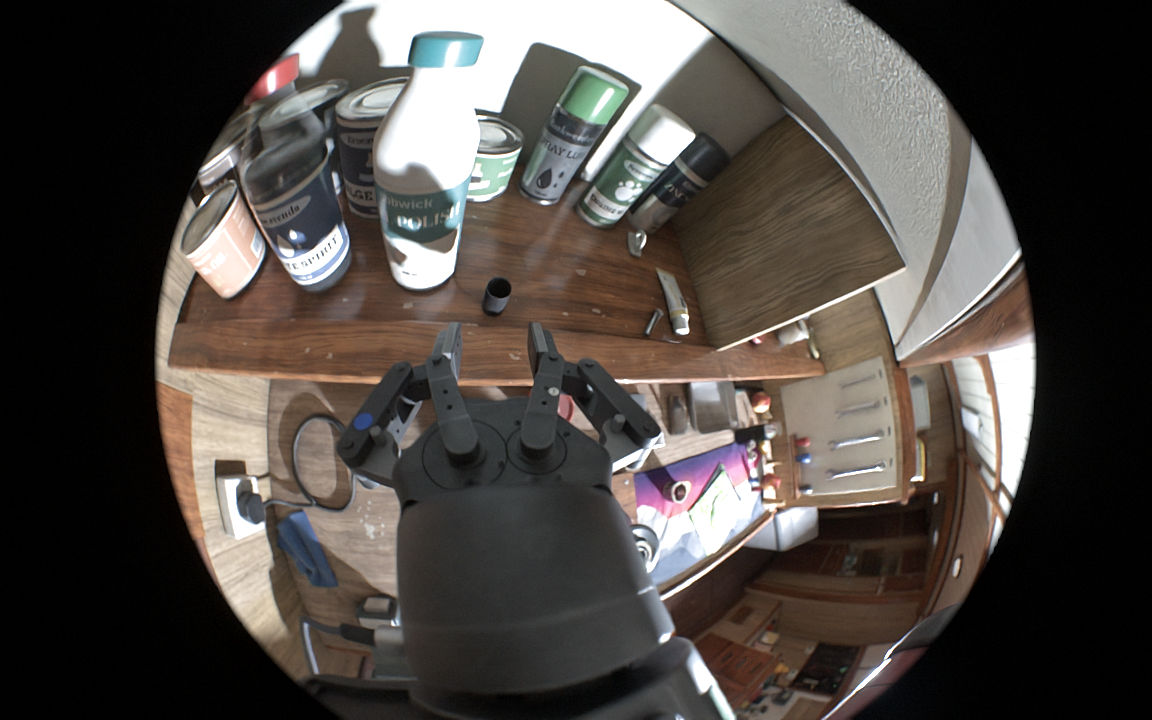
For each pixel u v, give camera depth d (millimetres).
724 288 335
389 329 163
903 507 1318
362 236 170
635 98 211
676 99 209
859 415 574
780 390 862
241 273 74
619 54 151
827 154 167
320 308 140
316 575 166
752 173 269
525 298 241
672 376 290
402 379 101
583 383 140
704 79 174
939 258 54
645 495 547
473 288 218
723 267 335
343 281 155
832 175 171
